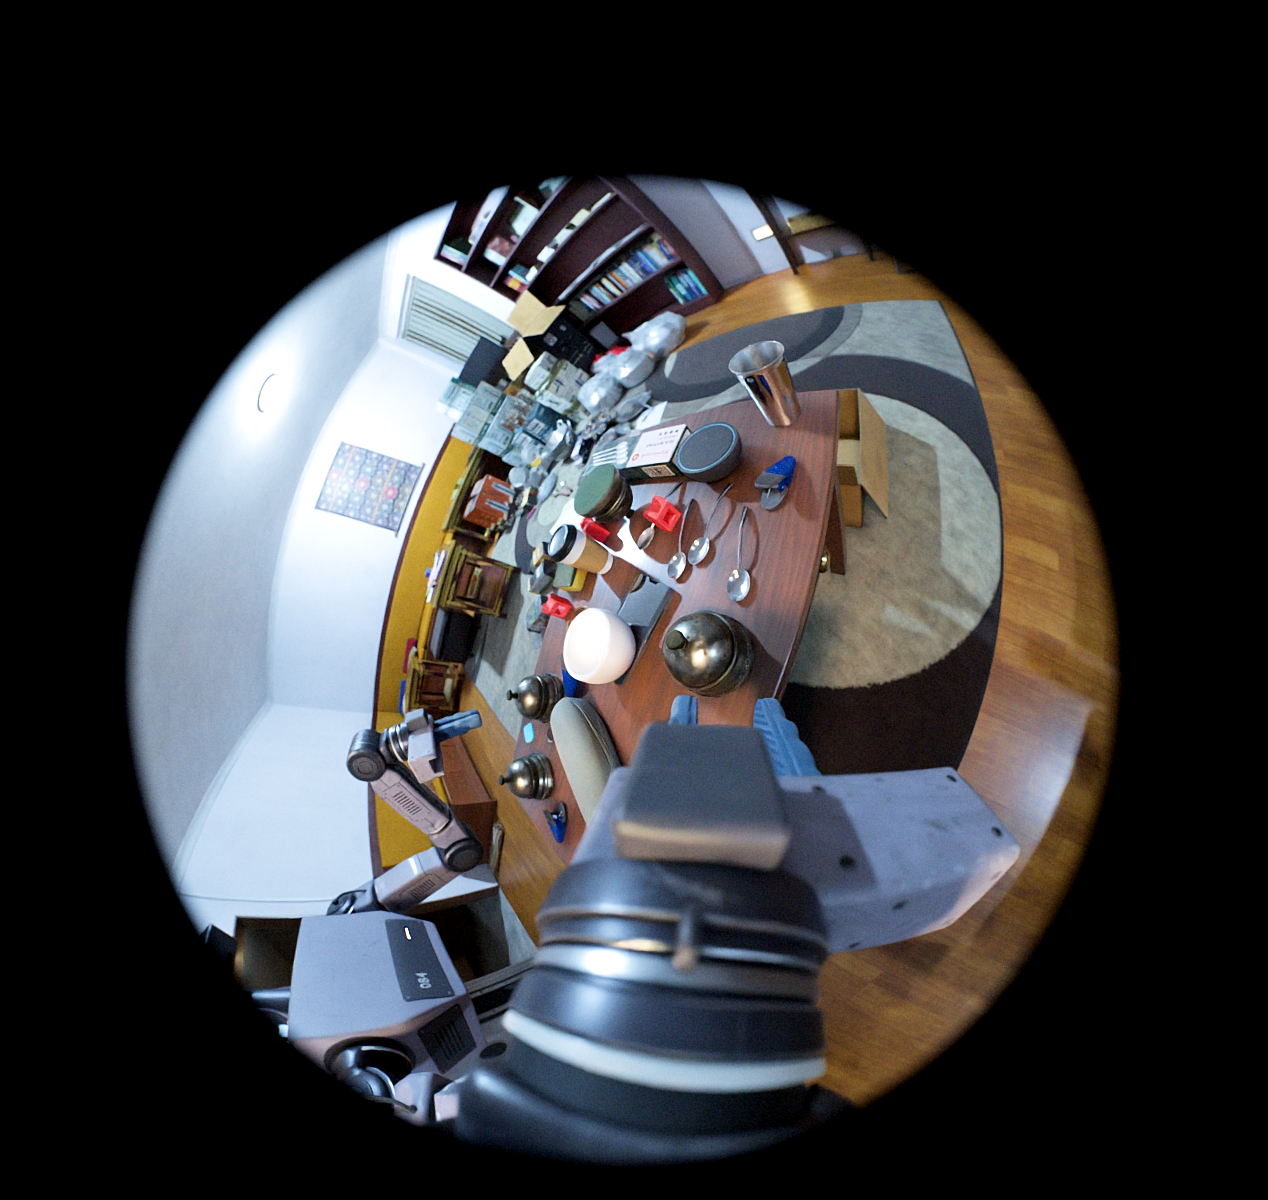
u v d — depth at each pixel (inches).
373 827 67.15
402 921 12.35
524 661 71.40
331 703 113.32
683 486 15.08
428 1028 5.48
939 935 10.57
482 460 93.43
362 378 62.20
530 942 59.28
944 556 16.77
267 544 58.14
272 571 69.17
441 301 44.29
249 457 26.57
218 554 29.35
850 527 24.30
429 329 59.23
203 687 30.77
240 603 48.56
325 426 62.13
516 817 67.52
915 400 15.25
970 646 15.04
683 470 12.91
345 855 53.57
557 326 53.56
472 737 96.69
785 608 10.63
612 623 13.73
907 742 18.98
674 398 46.19
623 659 14.08
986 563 13.27
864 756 21.88
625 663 14.36
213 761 33.48
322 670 105.98
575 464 67.17
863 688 22.91
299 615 89.60
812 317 22.36
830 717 25.01
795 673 28.28
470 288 40.41
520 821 65.86
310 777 69.44
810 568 9.93
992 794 11.56
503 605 88.15
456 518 96.95
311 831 51.81
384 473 96.72
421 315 48.83
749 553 11.95
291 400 30.51
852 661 23.99
